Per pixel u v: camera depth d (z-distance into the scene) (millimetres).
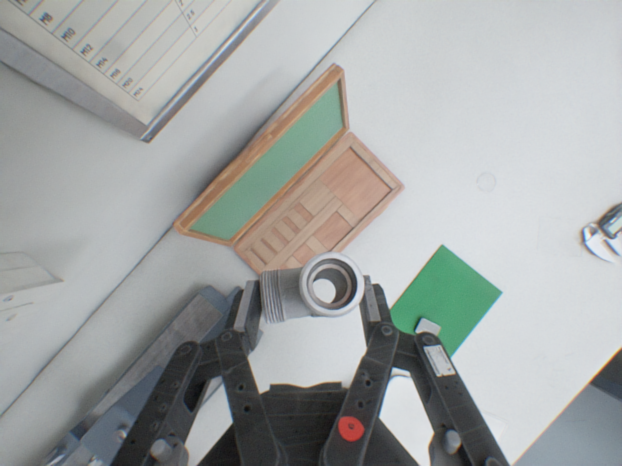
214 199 314
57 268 309
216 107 328
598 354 474
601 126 465
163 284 463
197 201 317
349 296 161
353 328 468
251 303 157
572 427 1399
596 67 463
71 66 166
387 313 152
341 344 469
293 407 111
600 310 472
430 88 461
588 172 467
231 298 451
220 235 400
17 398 476
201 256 463
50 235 265
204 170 419
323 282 466
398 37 458
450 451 101
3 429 466
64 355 464
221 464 98
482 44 460
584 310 472
